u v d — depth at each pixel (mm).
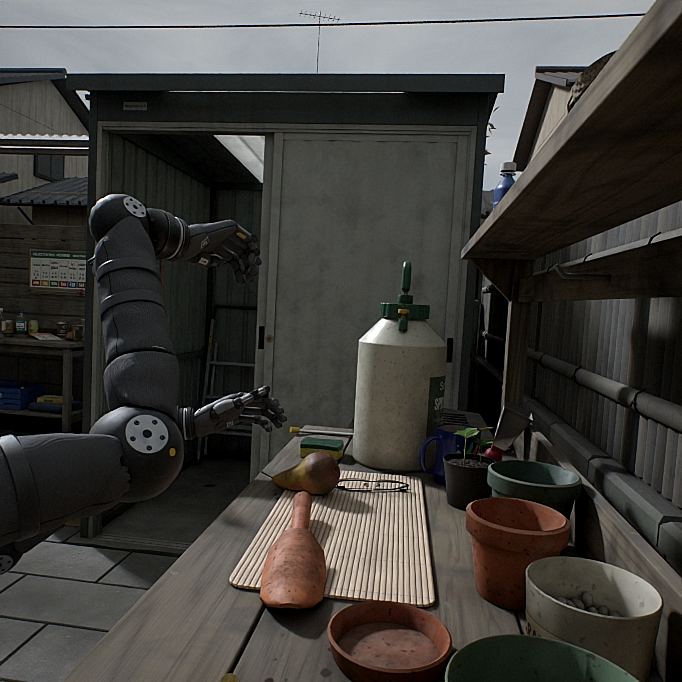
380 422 1130
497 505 710
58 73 16209
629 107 337
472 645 404
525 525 702
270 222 2510
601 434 1412
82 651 1869
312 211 2484
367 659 522
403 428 1120
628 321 1269
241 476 3788
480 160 2363
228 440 4200
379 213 2450
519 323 1361
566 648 409
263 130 2484
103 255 665
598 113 350
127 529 2846
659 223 1131
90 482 498
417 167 2413
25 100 15526
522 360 1366
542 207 670
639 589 522
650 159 444
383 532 816
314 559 672
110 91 2557
